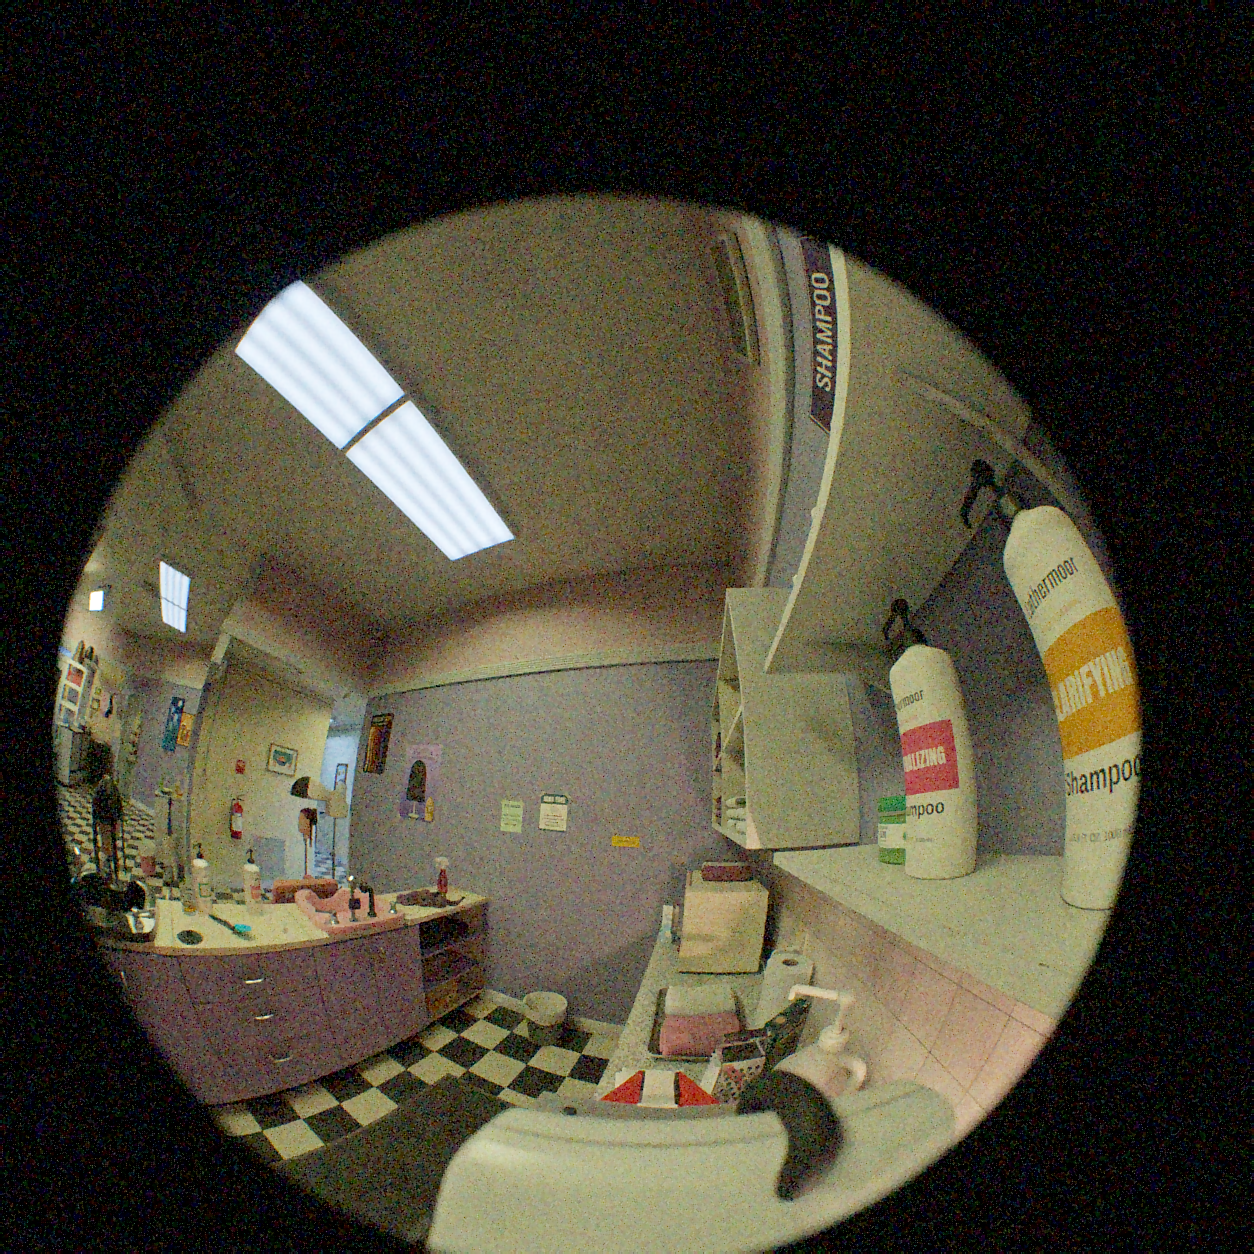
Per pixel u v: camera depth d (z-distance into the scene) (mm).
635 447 1179
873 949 318
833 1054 183
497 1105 680
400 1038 895
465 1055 1008
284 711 2542
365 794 2479
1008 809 117
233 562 1265
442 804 2147
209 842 1378
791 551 757
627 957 1519
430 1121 456
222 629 1135
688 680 1828
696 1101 78
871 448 110
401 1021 953
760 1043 316
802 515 600
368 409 665
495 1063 1000
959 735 148
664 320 442
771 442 557
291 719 2644
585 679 2036
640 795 1747
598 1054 1186
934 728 168
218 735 1649
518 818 1932
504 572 2238
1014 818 105
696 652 1827
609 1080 394
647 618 2016
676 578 2032
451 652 2515
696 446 1119
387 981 980
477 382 746
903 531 172
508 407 922
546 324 481
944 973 134
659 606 2013
